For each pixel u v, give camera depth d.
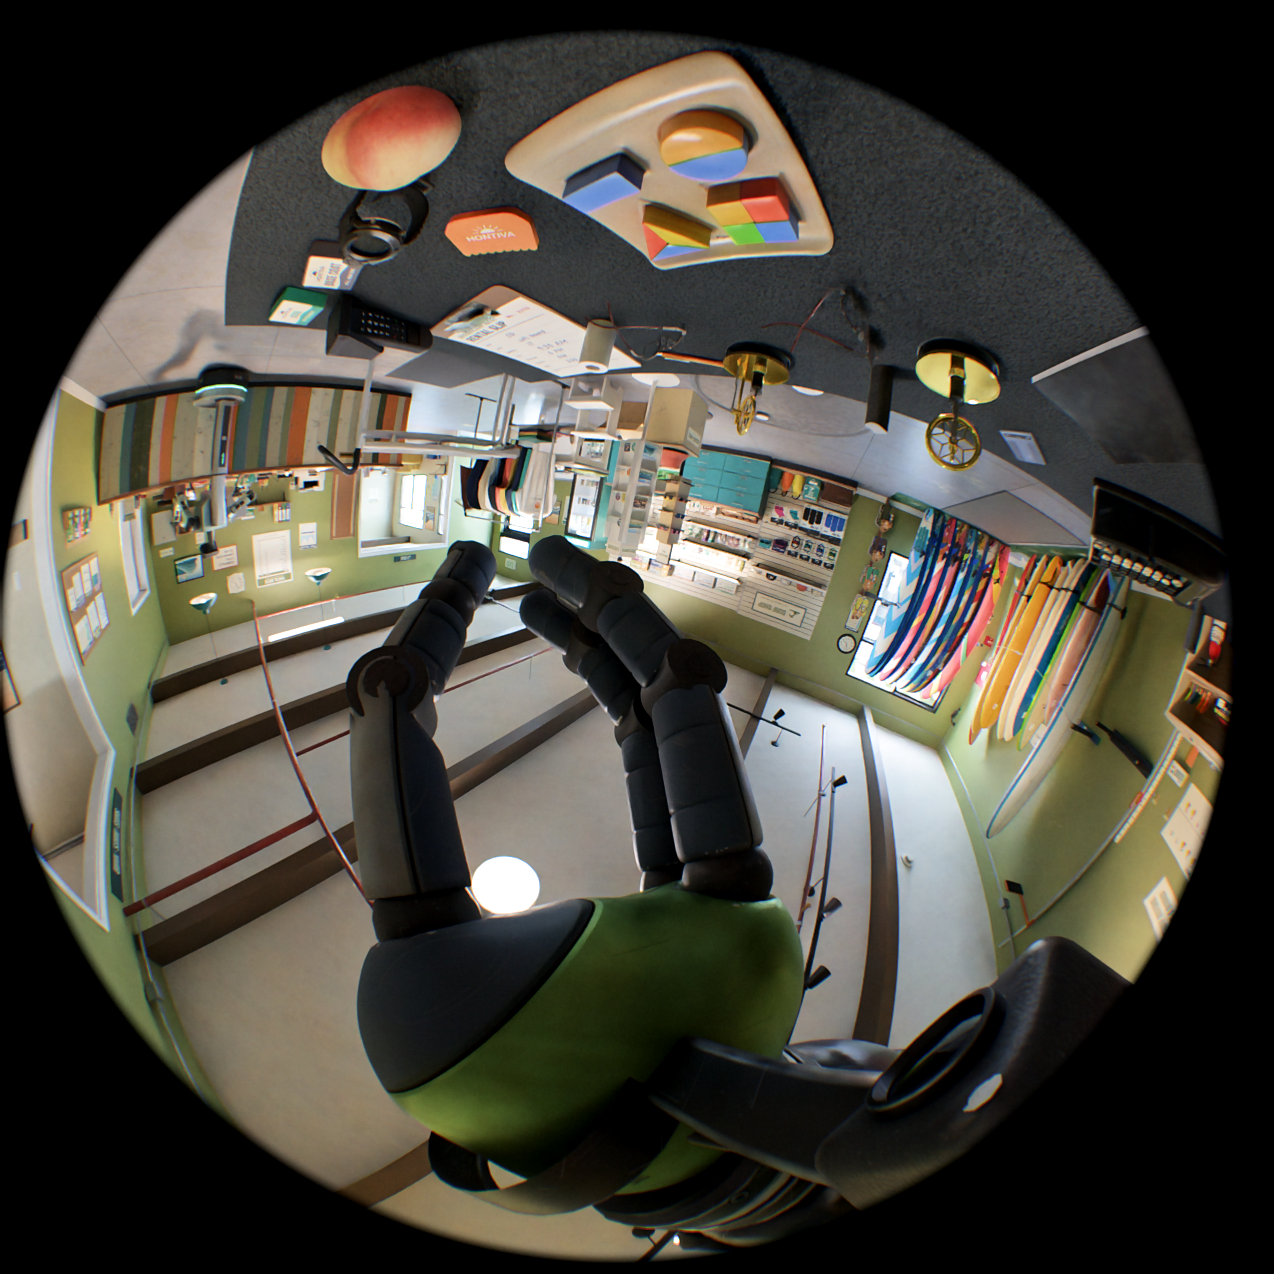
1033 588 1.849
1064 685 1.302
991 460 1.117
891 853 1.865
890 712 4.107
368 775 0.051
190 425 0.939
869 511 3.660
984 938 1.005
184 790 1.052
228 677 2.292
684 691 0.078
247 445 1.580
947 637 3.073
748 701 4.313
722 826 0.059
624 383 2.415
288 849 1.277
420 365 2.009
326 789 1.814
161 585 1.838
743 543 4.570
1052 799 1.123
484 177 0.075
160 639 1.809
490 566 0.105
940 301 0.098
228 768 1.479
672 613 5.681
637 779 0.089
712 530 4.730
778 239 0.109
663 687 0.084
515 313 0.325
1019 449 0.199
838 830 2.376
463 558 0.098
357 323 0.234
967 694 3.337
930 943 1.190
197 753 1.273
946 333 0.130
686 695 0.078
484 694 3.417
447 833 0.053
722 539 4.905
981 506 1.868
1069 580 1.200
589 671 0.109
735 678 4.886
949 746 3.393
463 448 1.325
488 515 7.132
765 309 0.239
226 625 3.039
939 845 2.086
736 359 0.356
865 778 3.069
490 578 0.106
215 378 0.796
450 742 2.672
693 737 0.071
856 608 3.836
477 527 7.011
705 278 0.212
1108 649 0.747
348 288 0.164
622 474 2.454
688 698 0.077
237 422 1.374
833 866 2.020
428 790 0.055
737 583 4.707
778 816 2.519
